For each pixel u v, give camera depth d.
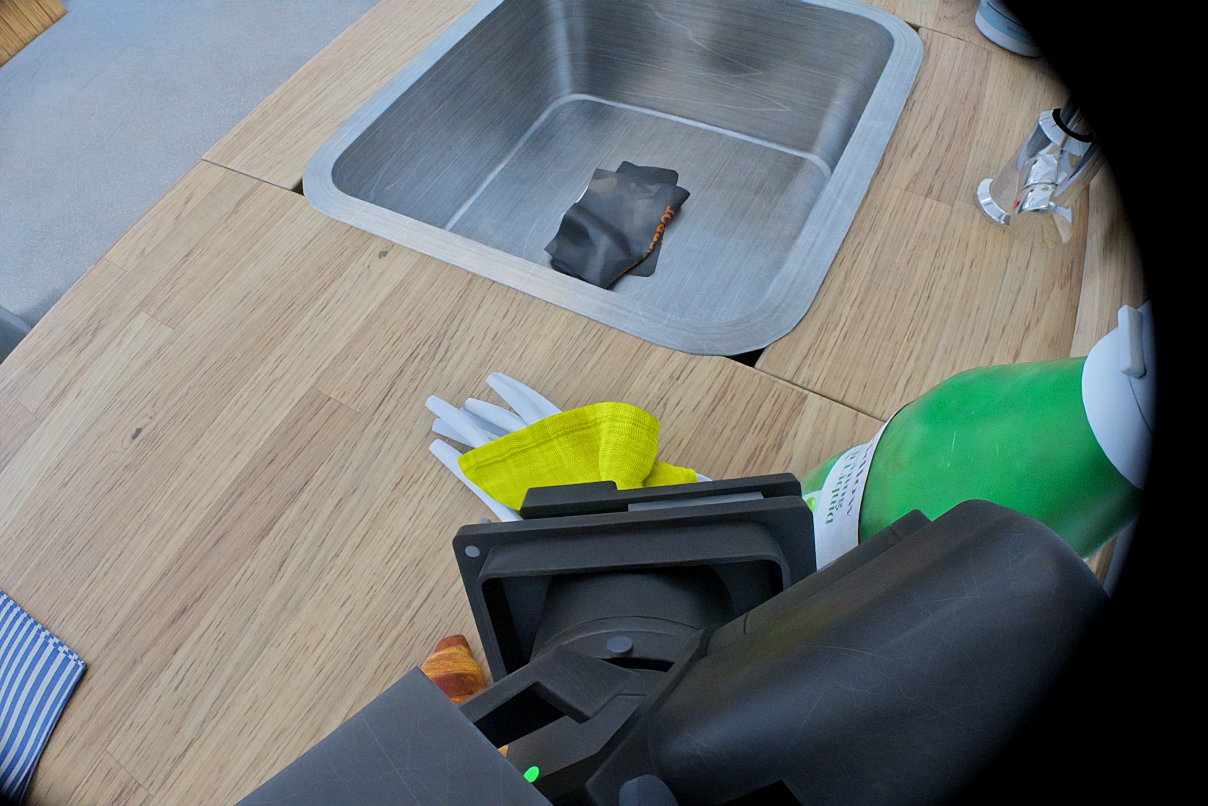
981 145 0.348
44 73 2.529
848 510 0.181
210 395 0.365
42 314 1.717
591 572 0.156
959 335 0.296
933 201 0.336
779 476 0.174
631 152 0.626
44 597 0.322
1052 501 0.099
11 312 1.694
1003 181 0.305
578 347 0.334
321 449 0.334
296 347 0.369
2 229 1.978
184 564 0.317
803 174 0.575
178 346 0.388
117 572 0.321
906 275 0.317
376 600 0.290
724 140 0.612
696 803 0.057
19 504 0.355
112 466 0.355
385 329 0.363
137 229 0.452
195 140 1.963
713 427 0.300
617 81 0.636
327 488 0.322
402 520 0.307
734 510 0.159
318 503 0.319
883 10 0.422
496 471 0.284
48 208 1.969
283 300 0.389
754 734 0.056
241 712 0.276
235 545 0.317
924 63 0.390
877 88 0.383
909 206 0.337
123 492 0.345
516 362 0.337
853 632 0.056
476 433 0.303
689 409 0.306
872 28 0.425
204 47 2.272
